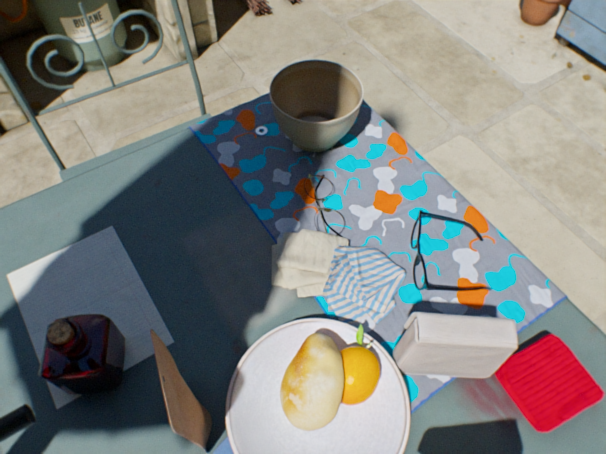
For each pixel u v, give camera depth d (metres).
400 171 0.873
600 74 2.159
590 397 0.627
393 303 0.721
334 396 0.571
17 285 0.740
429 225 0.810
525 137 1.944
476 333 0.566
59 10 1.854
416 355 0.603
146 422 0.635
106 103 2.013
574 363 0.648
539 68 2.177
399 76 2.139
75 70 1.119
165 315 0.717
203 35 2.177
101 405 0.646
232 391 0.615
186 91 2.060
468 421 0.642
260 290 0.741
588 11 2.074
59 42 1.989
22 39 2.232
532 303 0.736
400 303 0.732
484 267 0.768
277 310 0.724
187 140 0.908
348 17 2.370
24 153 1.859
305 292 0.735
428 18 2.375
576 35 2.166
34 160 1.841
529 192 1.797
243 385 0.627
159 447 0.619
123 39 2.106
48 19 1.903
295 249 0.755
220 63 2.163
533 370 0.647
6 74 1.036
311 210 0.823
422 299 0.736
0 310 0.717
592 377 0.677
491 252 0.784
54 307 0.721
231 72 2.131
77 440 0.622
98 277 0.749
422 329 0.566
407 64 2.178
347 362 0.601
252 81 2.107
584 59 2.220
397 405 0.616
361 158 0.889
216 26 2.309
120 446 0.619
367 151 0.898
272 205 0.828
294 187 0.850
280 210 0.823
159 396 0.654
